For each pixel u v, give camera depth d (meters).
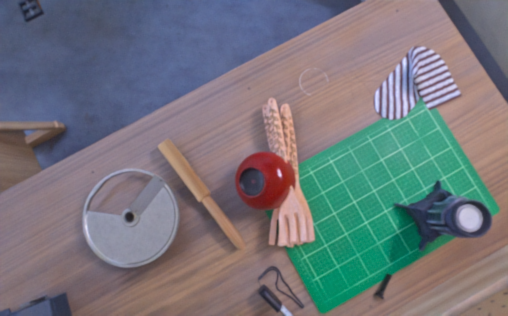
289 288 0.684
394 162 0.715
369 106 0.738
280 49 0.761
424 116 0.728
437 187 0.690
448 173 0.710
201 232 0.707
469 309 0.543
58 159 1.633
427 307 0.624
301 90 0.746
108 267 0.700
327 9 1.716
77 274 0.699
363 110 0.737
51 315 0.632
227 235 0.670
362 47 0.758
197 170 0.725
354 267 0.687
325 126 0.734
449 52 0.752
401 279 0.685
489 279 0.605
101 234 0.682
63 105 1.672
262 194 0.621
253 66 0.756
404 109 0.727
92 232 0.683
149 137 0.738
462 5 1.530
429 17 0.765
